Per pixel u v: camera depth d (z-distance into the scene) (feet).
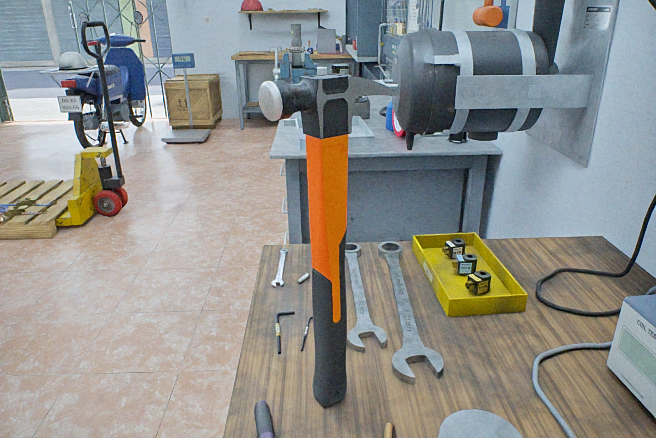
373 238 4.957
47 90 28.052
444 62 2.947
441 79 2.966
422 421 1.605
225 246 9.120
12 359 6.180
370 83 1.335
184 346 6.410
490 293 2.303
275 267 2.580
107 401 5.504
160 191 11.940
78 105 13.396
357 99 5.619
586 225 3.075
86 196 10.082
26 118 20.565
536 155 3.758
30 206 10.088
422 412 1.641
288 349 1.956
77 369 6.003
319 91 1.241
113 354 6.267
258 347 1.969
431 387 1.749
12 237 9.460
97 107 15.006
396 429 1.575
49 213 9.722
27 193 10.992
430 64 2.974
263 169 13.485
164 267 8.395
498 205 4.583
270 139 16.590
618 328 1.717
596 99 2.891
